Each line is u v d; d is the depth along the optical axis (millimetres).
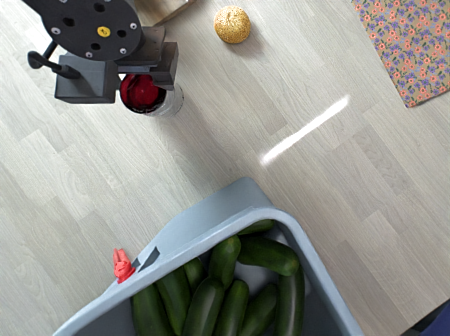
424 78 474
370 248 465
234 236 361
